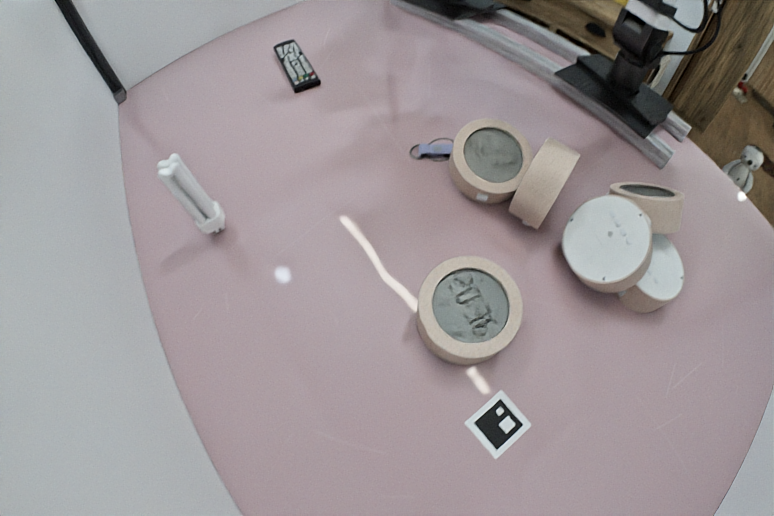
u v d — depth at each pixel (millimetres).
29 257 169
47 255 194
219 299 353
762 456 176
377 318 334
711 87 1493
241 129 492
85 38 456
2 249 138
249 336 331
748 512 138
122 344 252
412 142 448
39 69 256
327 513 246
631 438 251
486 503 242
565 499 233
